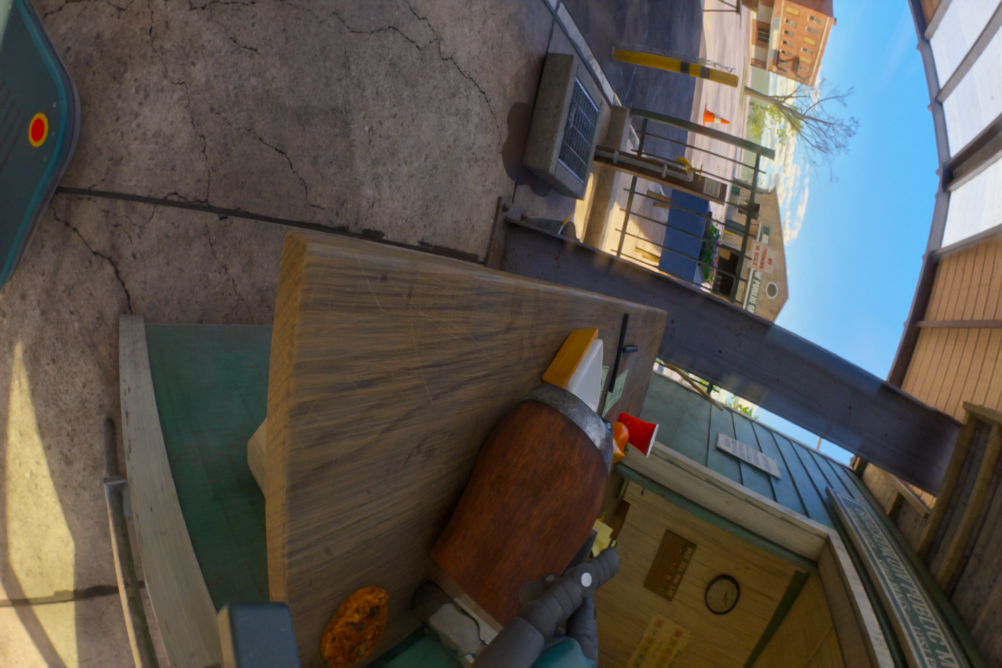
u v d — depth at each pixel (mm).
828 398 1144
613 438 813
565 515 307
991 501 363
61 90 259
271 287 1013
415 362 275
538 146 1898
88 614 475
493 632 405
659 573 2237
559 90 1833
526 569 287
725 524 986
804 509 994
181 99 633
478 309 326
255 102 815
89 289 517
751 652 1815
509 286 358
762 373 1317
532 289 398
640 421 983
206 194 768
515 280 369
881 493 1240
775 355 1287
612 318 688
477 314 326
